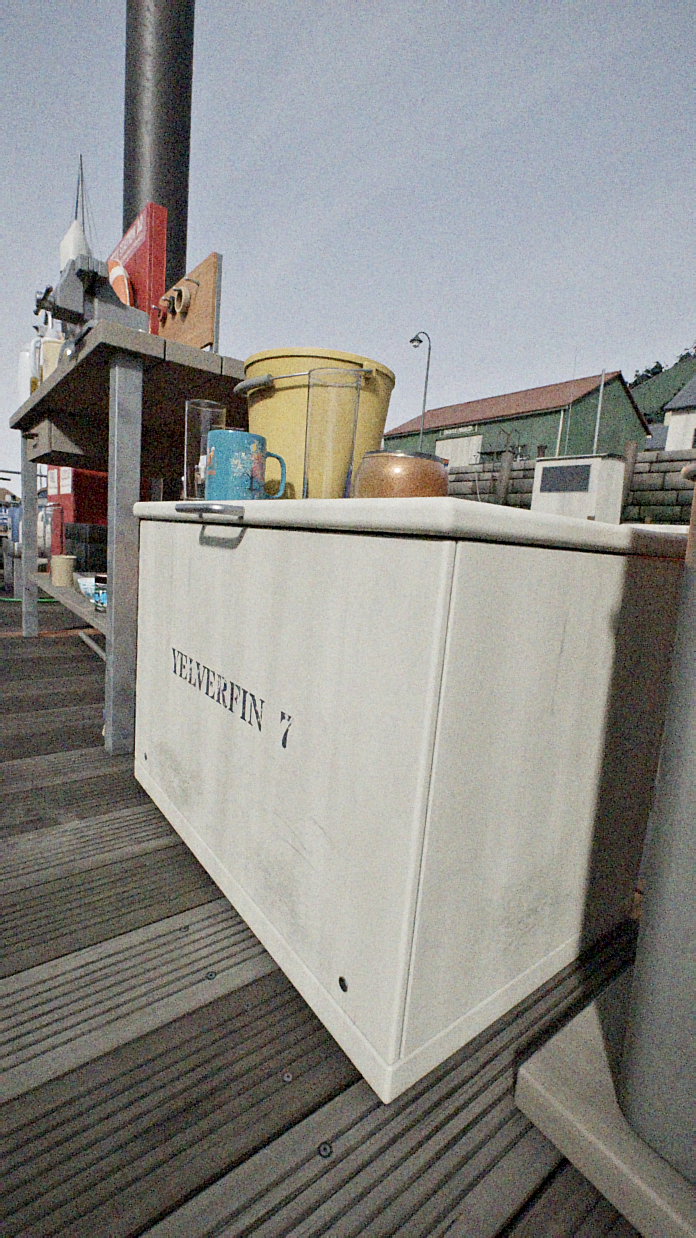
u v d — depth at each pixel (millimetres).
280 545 589
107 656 1130
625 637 600
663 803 401
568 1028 523
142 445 1794
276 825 613
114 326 982
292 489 887
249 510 618
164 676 897
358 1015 501
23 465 2055
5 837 826
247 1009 561
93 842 831
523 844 541
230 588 690
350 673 496
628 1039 438
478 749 467
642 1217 397
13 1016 534
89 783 1016
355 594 487
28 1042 509
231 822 707
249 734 659
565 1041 509
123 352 1021
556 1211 410
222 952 636
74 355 1142
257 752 644
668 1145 408
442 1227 395
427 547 415
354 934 502
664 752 403
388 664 454
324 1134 450
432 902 464
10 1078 475
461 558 412
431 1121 467
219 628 720
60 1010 544
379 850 470
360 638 483
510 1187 423
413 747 433
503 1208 409
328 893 534
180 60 3235
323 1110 469
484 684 456
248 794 666
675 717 390
